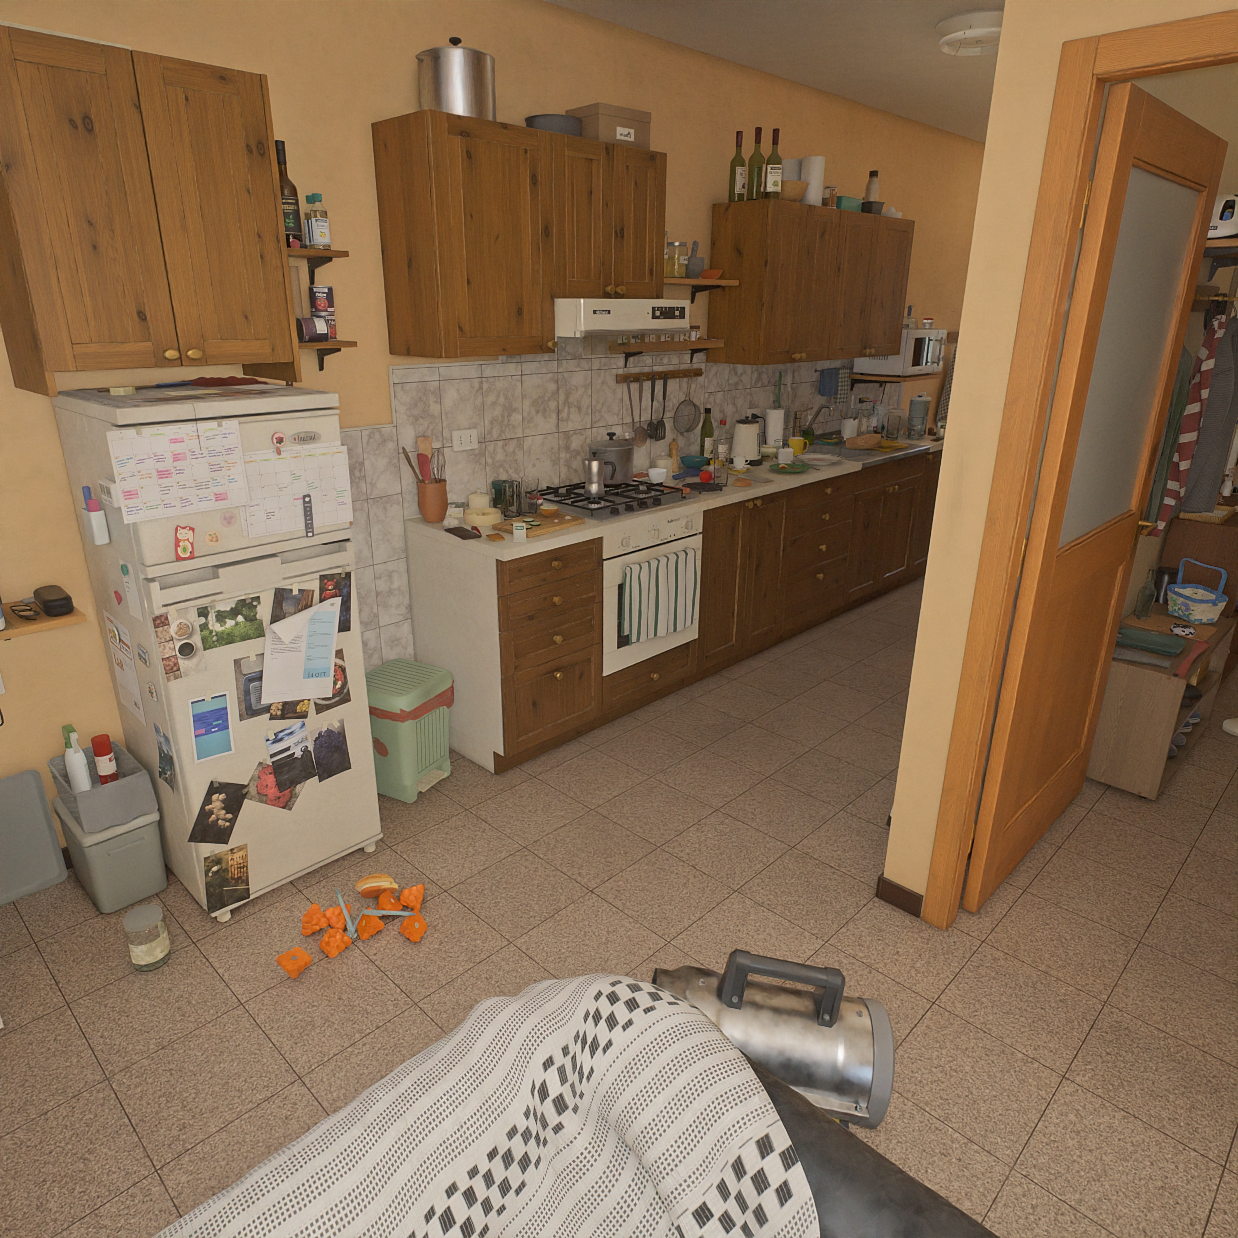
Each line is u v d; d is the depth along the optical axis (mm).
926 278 5682
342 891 2561
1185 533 3608
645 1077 1187
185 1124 1833
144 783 2434
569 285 3105
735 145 4036
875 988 2206
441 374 3182
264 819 2424
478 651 3078
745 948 2342
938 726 2279
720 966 2277
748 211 3884
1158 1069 1975
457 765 3264
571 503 3318
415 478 3212
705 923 2436
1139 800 3052
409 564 3270
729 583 3883
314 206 2708
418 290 2809
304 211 2690
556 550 3039
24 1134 1809
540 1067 1180
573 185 3010
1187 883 2614
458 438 3296
